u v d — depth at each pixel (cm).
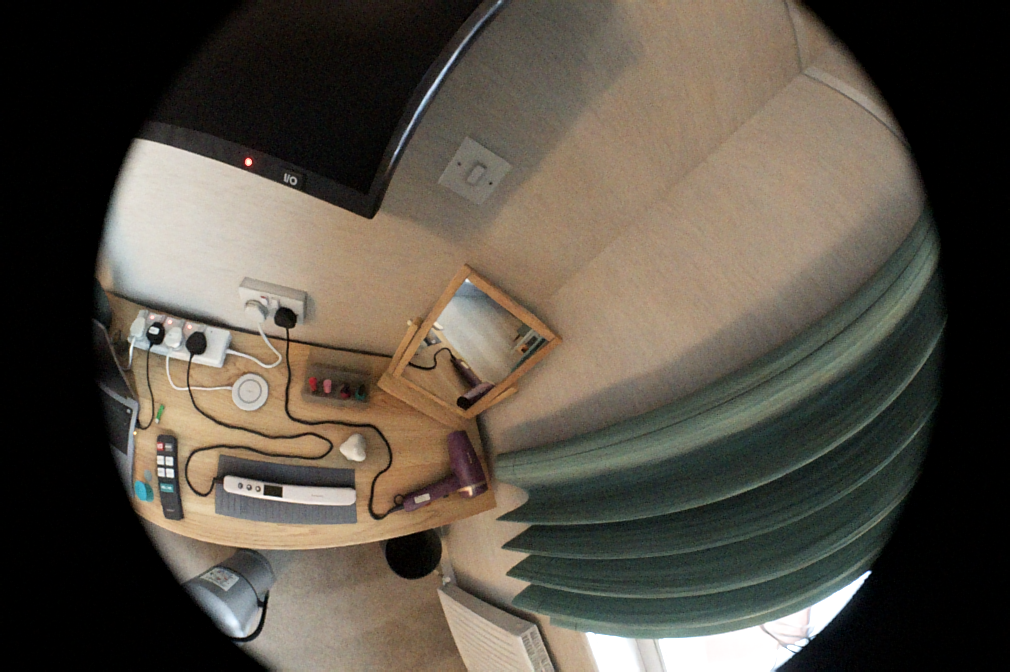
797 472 14.3
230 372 28.0
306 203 24.2
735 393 20.2
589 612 20.0
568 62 19.4
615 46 17.4
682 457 27.9
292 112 6.6
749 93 20.8
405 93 8.4
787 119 19.0
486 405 59.1
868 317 8.2
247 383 29.9
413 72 7.6
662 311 40.1
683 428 23.4
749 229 28.5
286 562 36.7
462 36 6.6
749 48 12.5
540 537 36.7
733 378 21.8
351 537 28.9
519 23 14.4
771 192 24.8
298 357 42.6
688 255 37.4
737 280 29.9
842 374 12.3
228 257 22.4
